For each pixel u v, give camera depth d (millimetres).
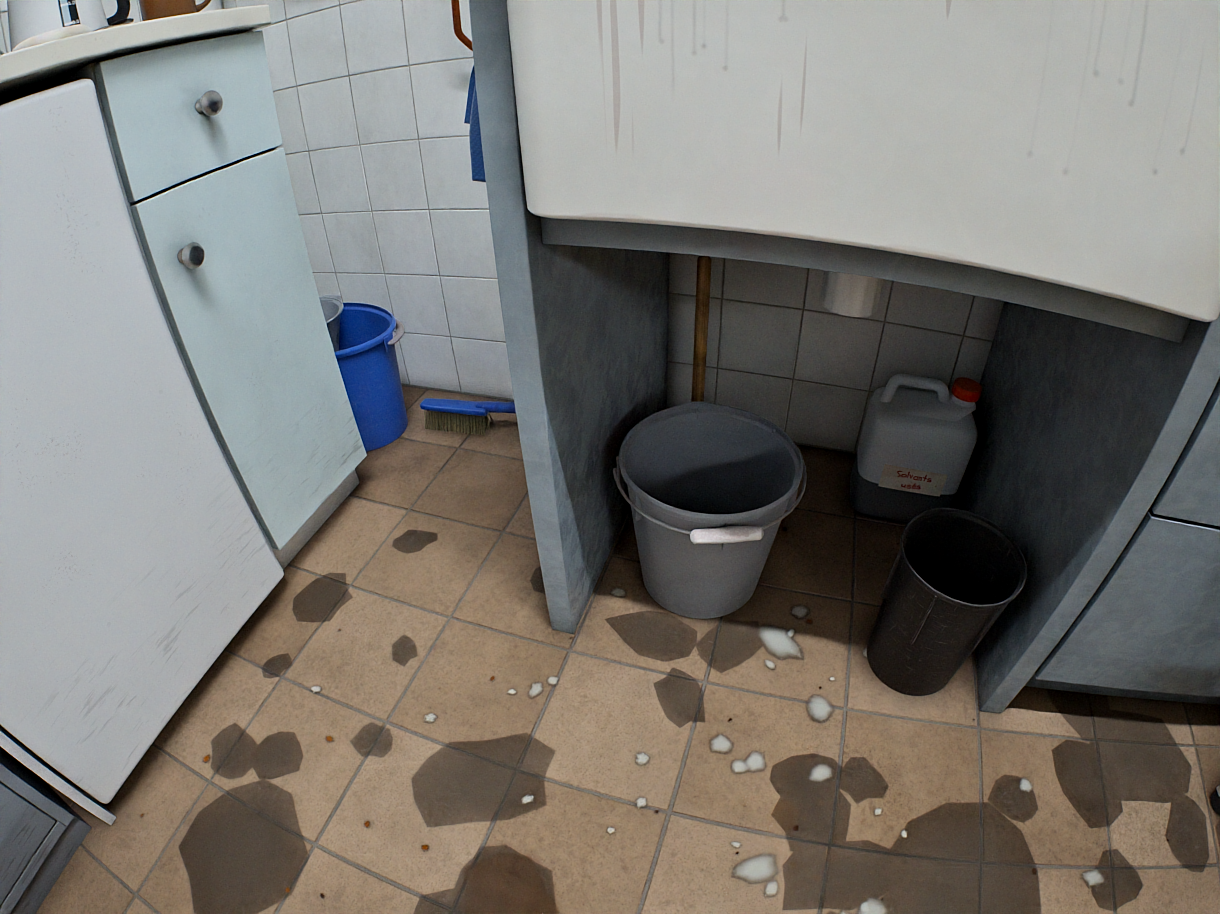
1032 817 606
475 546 1038
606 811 674
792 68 344
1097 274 353
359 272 1300
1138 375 483
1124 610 557
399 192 1145
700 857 623
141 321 595
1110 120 287
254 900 549
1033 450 743
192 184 622
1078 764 650
